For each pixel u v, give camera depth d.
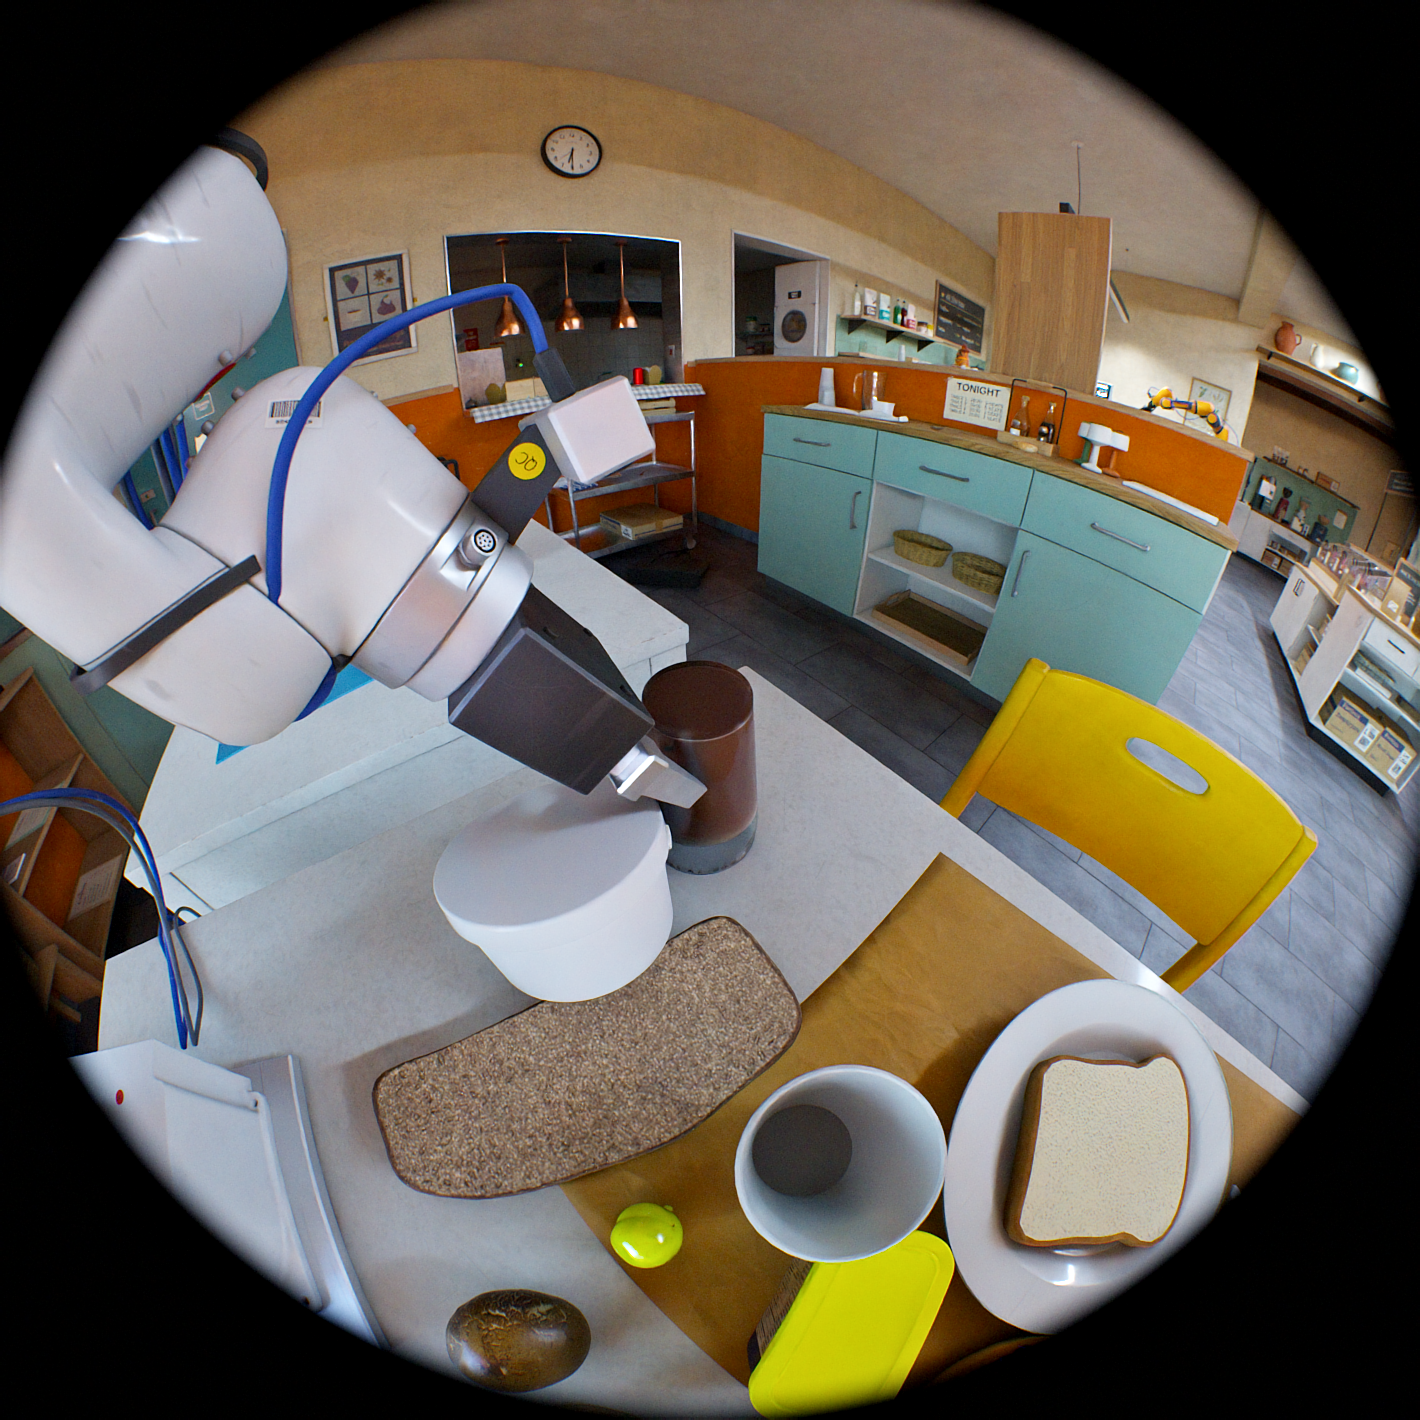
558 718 0.156
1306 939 0.522
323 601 0.101
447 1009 0.195
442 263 1.426
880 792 0.322
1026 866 0.997
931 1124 0.099
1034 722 0.429
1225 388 2.170
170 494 0.085
